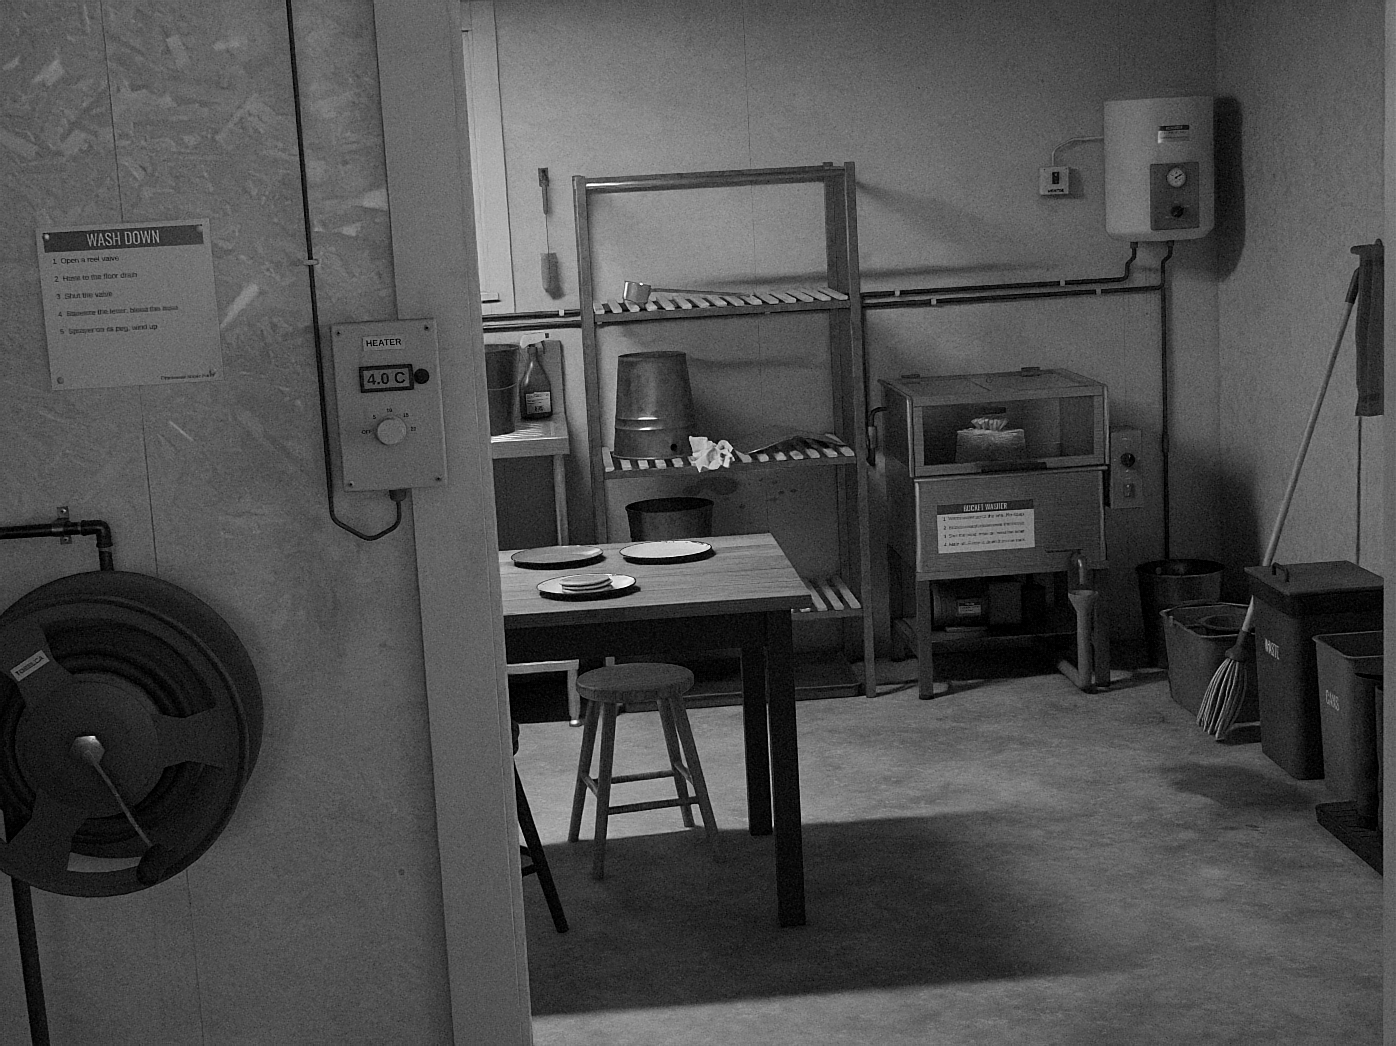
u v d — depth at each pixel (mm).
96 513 2700
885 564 7211
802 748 6211
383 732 2777
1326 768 5545
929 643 6648
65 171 2627
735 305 6499
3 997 2796
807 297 6536
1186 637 6286
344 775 2782
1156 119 6680
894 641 7176
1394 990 3036
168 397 2683
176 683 2528
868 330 7073
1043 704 6550
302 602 2740
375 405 2655
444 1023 2850
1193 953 4513
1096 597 6558
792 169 6915
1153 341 7156
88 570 2711
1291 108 6354
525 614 4593
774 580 4801
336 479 2717
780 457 6588
